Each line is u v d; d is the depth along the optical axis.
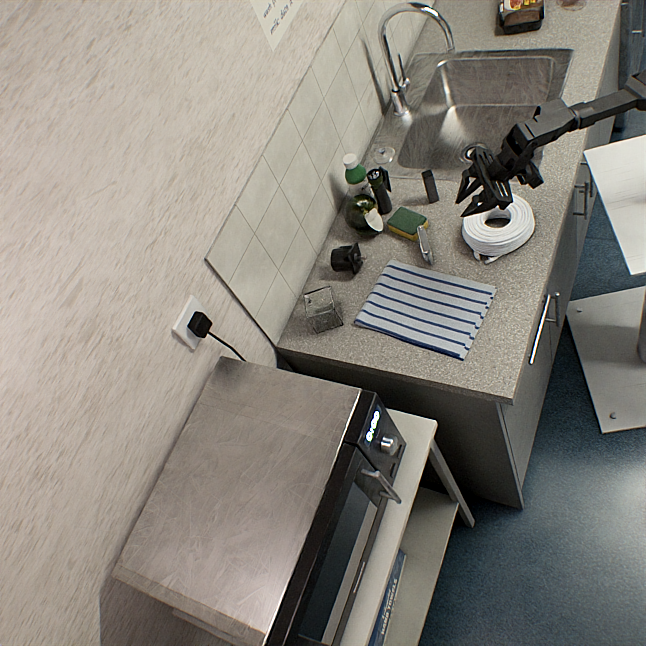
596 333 2.323
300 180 1.618
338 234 1.782
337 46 1.673
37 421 1.038
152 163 1.170
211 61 1.267
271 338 1.617
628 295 2.360
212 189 1.332
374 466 1.272
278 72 1.474
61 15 0.953
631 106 1.230
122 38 1.063
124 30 1.064
